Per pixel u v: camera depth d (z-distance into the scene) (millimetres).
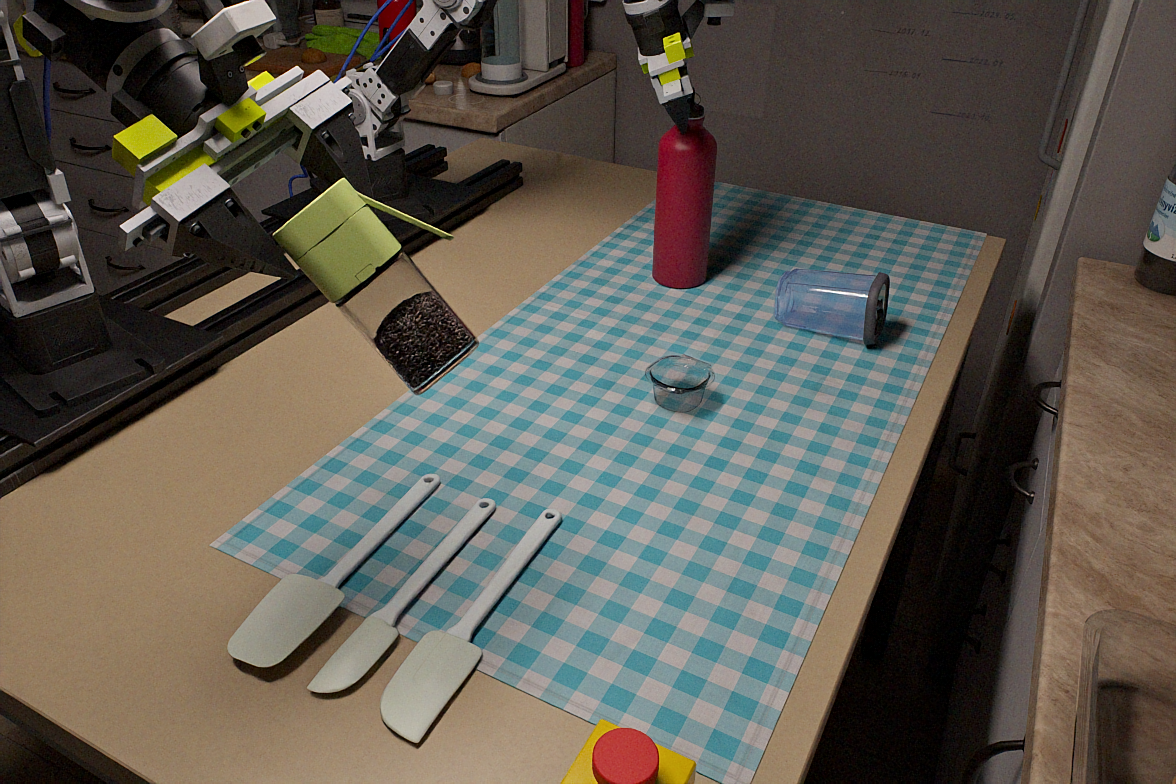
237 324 1056
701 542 814
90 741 640
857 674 1812
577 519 838
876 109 2103
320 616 716
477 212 1439
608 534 822
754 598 759
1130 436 921
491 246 1334
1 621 730
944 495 2277
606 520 837
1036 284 1501
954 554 1828
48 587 761
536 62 2039
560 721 658
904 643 1880
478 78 1977
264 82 634
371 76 1205
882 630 1792
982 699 1153
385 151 1291
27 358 918
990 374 2016
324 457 910
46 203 870
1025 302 1525
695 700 673
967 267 1292
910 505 1623
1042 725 635
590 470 898
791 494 871
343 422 962
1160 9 1121
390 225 1275
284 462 905
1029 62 1922
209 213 551
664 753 576
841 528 832
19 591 757
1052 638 700
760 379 1040
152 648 709
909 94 2056
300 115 608
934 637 1846
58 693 673
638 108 2358
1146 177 1217
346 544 807
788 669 698
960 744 1261
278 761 628
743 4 2118
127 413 954
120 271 2703
